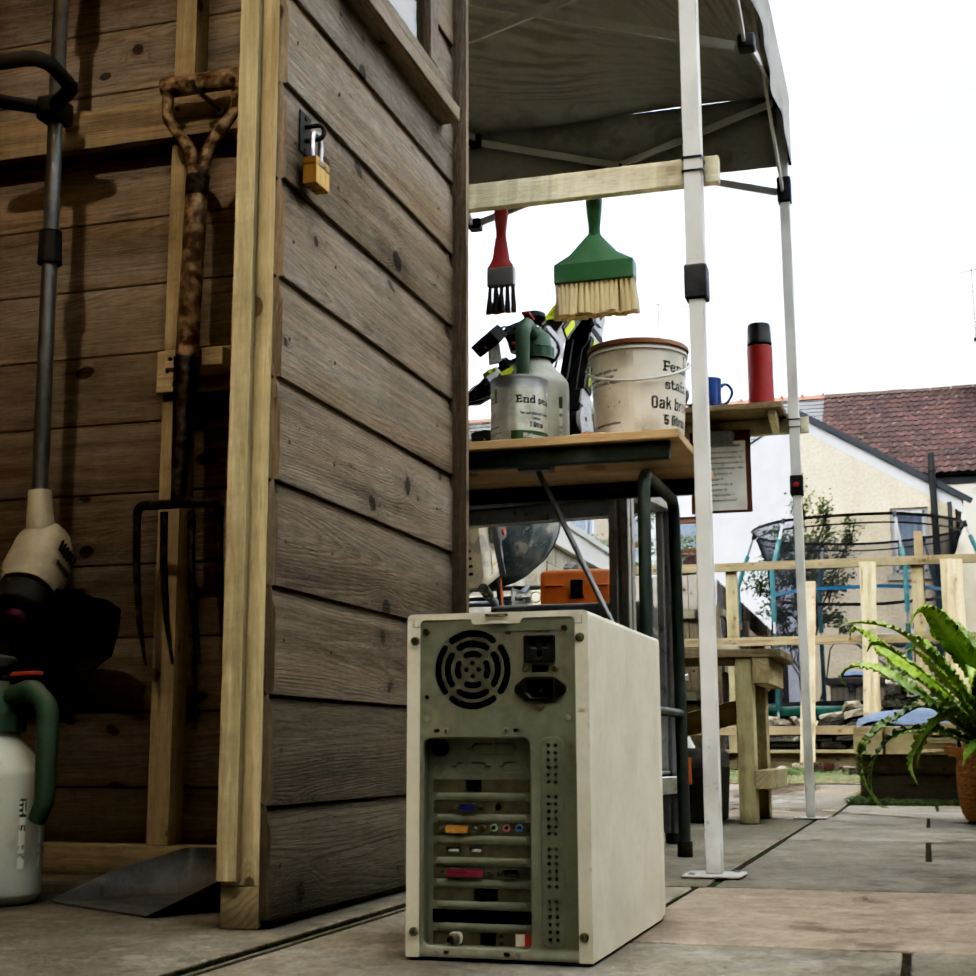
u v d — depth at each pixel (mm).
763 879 2194
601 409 2661
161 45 2534
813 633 13006
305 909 1634
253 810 1567
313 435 1730
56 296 2508
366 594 1867
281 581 1620
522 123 4715
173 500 2178
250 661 1598
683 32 2479
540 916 1335
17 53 2224
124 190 2504
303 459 1697
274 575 1609
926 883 2124
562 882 1334
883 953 1399
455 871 1382
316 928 1565
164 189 2481
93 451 2433
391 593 1956
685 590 14179
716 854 2233
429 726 1397
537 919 1335
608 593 4187
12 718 1839
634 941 1496
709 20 4146
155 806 2239
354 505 1844
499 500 2870
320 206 1790
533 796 1356
